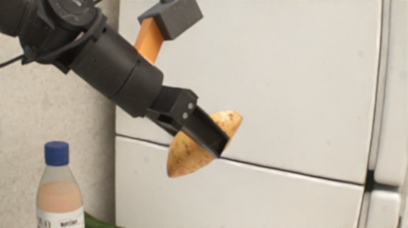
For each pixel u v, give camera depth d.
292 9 0.576
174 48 0.678
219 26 0.635
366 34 0.529
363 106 0.543
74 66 0.387
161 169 0.719
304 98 0.584
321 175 0.584
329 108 0.567
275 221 0.626
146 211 0.747
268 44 0.601
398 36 0.507
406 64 0.507
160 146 0.716
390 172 0.533
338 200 0.574
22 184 0.664
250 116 0.627
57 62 0.401
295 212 0.609
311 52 0.571
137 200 0.754
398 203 0.532
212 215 0.680
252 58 0.615
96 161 0.848
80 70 0.388
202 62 0.656
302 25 0.572
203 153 0.463
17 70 0.630
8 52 0.606
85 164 0.817
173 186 0.711
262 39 0.604
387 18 0.522
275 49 0.596
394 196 0.535
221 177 0.663
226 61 0.636
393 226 0.538
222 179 0.663
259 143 0.625
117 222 0.787
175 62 0.680
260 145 0.625
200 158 0.466
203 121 0.442
